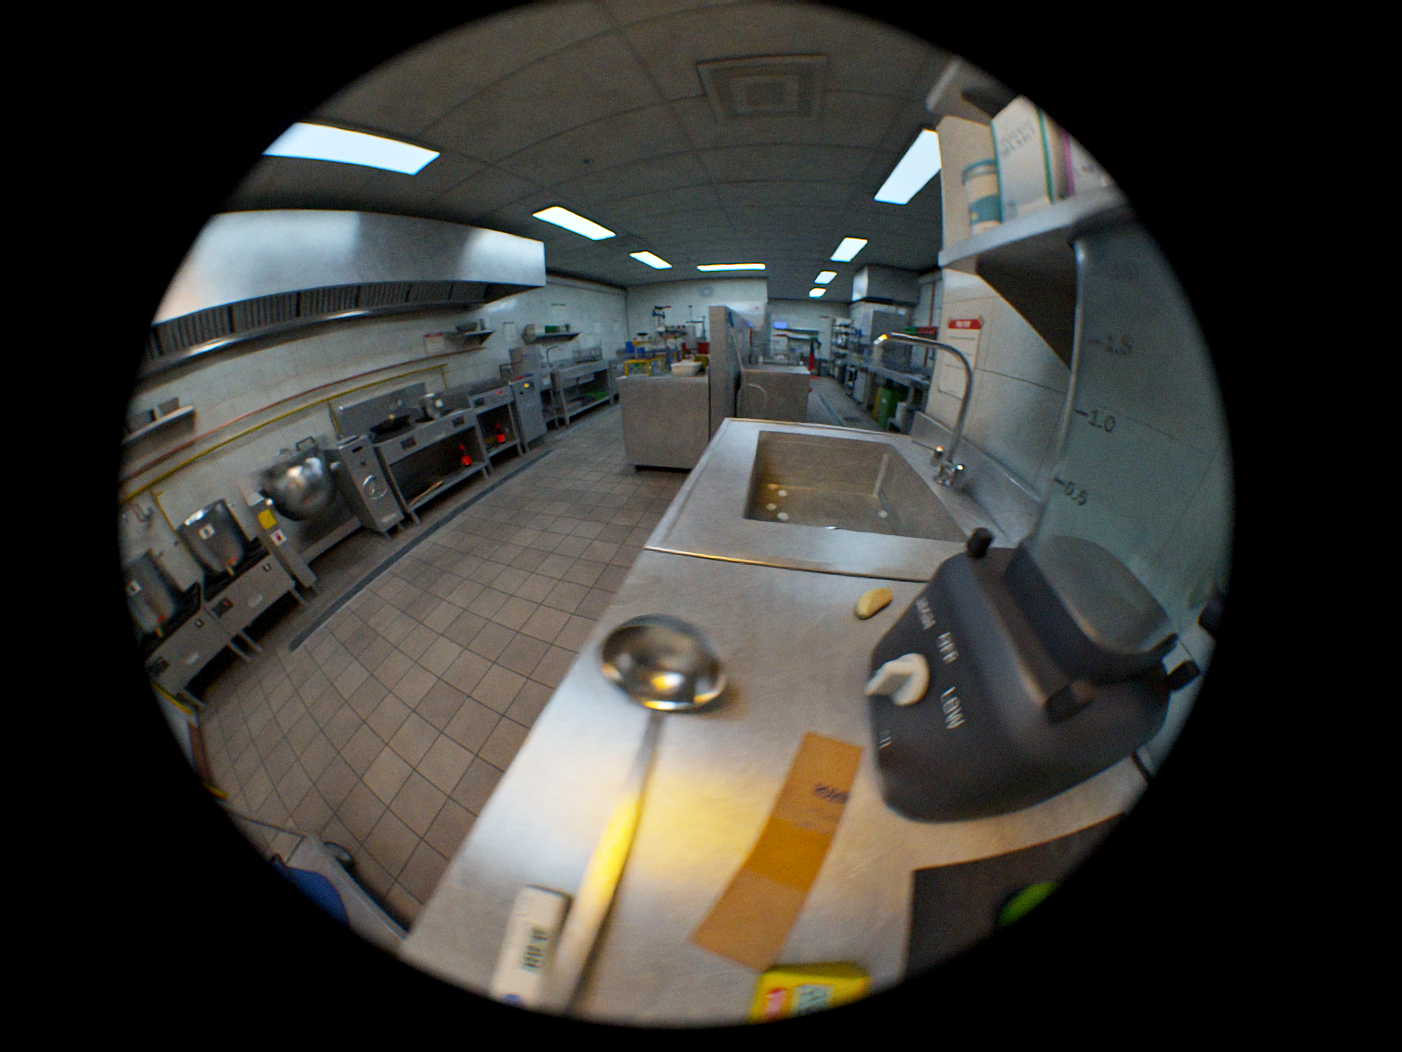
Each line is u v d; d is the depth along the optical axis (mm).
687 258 4167
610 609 369
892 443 885
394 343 2202
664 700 257
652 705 251
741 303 5391
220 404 829
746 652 307
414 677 1035
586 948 63
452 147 763
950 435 671
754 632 329
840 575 405
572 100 658
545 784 185
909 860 101
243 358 908
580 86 568
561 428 4422
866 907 79
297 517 1296
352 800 483
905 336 501
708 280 5866
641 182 1666
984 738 92
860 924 68
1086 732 52
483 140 798
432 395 2292
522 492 2623
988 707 98
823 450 968
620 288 6153
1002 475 456
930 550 428
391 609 1381
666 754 215
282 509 1195
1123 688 54
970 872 71
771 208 2144
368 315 1797
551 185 1515
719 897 105
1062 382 295
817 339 9012
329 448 1572
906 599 342
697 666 272
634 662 279
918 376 2919
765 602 367
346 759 612
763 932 77
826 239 2834
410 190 996
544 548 1906
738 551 466
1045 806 85
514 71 384
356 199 805
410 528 2160
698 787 188
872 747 196
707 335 6598
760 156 1260
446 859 430
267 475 1073
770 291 7418
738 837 148
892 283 3533
